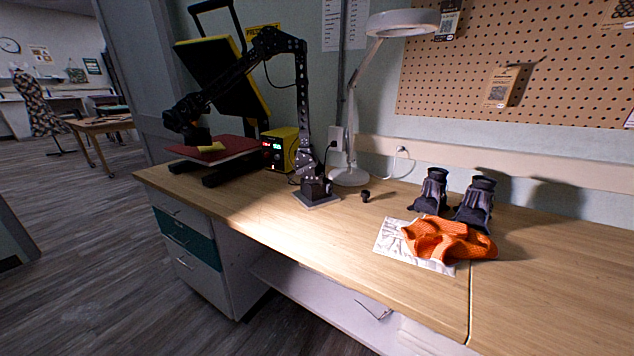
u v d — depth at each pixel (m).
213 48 0.917
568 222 0.742
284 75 1.204
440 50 0.781
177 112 0.802
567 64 0.639
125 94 2.008
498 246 0.641
